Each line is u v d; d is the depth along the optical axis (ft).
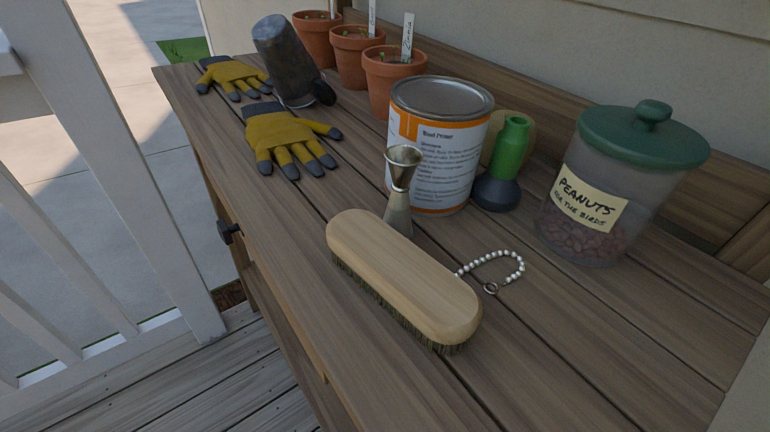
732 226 1.194
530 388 0.839
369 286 1.002
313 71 1.821
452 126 1.046
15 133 6.686
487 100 1.170
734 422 1.596
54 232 2.339
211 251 4.723
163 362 3.560
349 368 0.852
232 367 3.563
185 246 2.902
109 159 2.201
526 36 1.739
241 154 1.543
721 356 0.932
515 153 1.197
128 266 4.453
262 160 1.439
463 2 1.970
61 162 6.064
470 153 1.145
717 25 1.178
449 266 1.119
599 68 1.521
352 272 1.051
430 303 0.848
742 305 1.066
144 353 3.619
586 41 1.529
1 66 1.647
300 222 1.234
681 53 1.289
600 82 1.536
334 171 1.482
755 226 1.110
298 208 1.290
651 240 1.267
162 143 6.715
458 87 1.240
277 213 1.262
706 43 1.228
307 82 1.813
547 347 0.923
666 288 1.099
